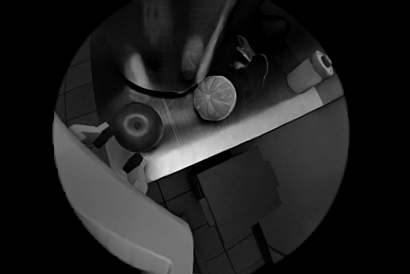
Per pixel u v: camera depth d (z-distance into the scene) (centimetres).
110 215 6.7
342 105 30.9
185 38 13.2
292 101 31.4
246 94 28.2
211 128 24.2
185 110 23.9
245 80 29.2
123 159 19.4
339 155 35.4
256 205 53.4
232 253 98.7
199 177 50.9
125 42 13.3
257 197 54.4
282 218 70.9
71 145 7.0
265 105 28.7
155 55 14.7
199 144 22.9
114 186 8.1
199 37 13.8
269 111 28.5
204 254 94.1
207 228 100.1
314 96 34.7
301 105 32.0
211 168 53.0
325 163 41.1
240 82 28.6
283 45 37.5
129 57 15.5
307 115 43.2
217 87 19.0
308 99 33.5
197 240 96.0
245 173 55.8
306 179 50.4
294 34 34.9
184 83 21.5
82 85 104.1
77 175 6.4
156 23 10.9
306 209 53.2
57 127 6.5
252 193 54.3
